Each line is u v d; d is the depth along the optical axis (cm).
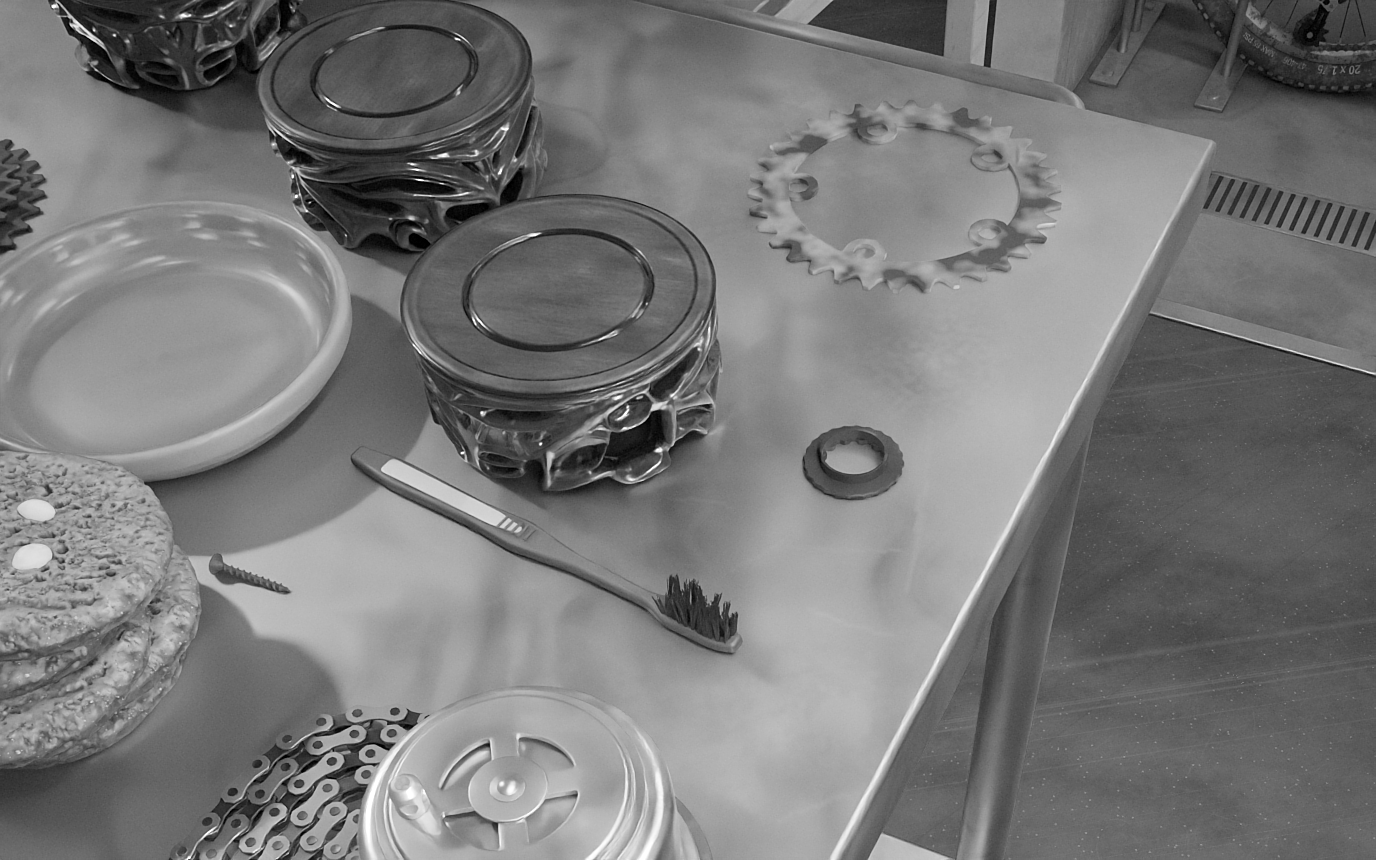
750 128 66.5
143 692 47.5
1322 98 214.9
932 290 60.1
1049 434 55.4
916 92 67.8
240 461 55.3
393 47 61.4
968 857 112.3
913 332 58.7
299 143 58.2
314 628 50.8
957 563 51.9
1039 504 55.8
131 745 48.2
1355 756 151.3
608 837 31.8
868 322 59.0
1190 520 169.6
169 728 48.5
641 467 54.0
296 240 58.5
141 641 46.8
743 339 58.6
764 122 66.7
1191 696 155.8
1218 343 186.2
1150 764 151.2
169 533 46.9
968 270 60.4
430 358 50.8
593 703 34.6
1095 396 58.9
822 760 47.4
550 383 49.8
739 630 50.4
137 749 48.1
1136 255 61.1
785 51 69.9
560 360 50.6
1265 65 215.1
